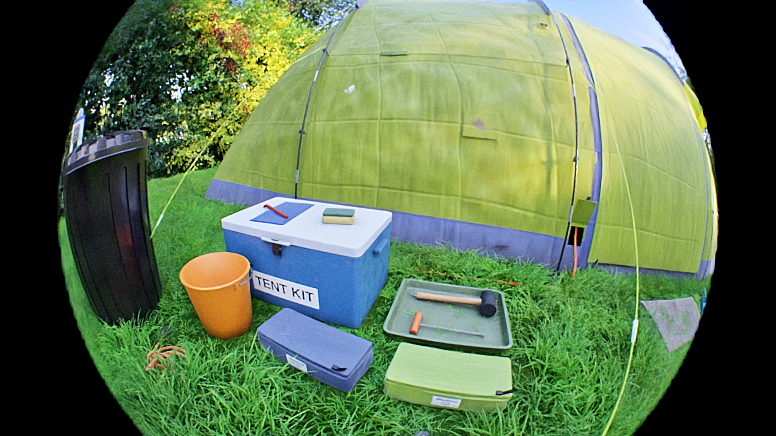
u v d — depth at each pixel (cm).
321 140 142.4
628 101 94.4
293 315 67.2
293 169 151.3
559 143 106.2
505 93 115.8
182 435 24.7
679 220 79.7
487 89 119.2
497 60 119.3
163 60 215.1
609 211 98.6
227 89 342.0
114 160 39.6
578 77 103.6
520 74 114.2
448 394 46.7
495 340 70.1
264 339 58.9
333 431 38.2
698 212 69.3
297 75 166.7
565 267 100.4
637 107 92.1
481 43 124.0
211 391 39.1
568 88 104.8
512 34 122.1
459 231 125.0
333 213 80.6
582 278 95.9
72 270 44.7
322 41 171.6
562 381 47.3
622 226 96.5
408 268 108.7
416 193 130.9
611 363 48.0
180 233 119.4
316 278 72.3
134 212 51.5
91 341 24.6
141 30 176.5
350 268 68.2
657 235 87.7
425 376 50.4
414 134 128.5
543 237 112.0
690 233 74.3
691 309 48.8
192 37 270.4
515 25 124.6
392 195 134.1
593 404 37.7
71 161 21.8
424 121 127.8
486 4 146.8
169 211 150.3
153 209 150.2
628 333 55.7
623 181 95.3
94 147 30.9
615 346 54.6
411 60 133.3
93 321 33.9
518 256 116.9
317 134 142.8
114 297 42.3
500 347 63.2
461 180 122.9
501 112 115.7
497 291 90.7
